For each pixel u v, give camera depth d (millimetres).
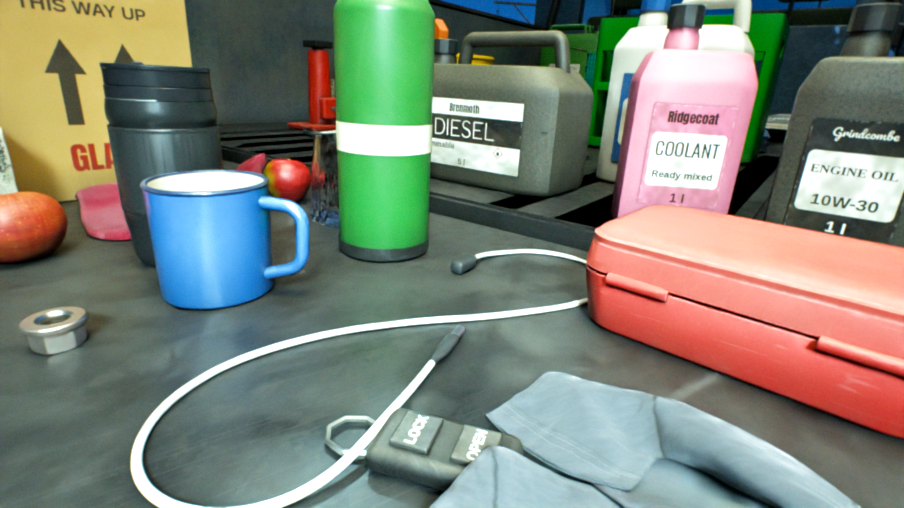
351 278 411
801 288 257
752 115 1075
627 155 539
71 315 293
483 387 273
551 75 640
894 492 214
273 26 1497
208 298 339
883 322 236
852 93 432
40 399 244
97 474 201
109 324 318
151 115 363
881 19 422
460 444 207
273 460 214
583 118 698
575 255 497
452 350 309
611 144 797
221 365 273
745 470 181
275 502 188
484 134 693
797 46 2121
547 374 269
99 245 455
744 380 289
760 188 844
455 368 290
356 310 355
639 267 311
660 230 328
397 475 203
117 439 221
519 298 390
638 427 233
